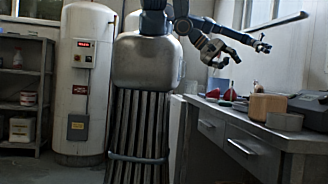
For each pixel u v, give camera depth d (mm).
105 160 2989
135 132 1451
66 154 2872
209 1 3621
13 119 3086
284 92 1903
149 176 1435
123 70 1396
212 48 978
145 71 1382
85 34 2790
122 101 1461
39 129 3030
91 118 2882
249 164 1027
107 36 2903
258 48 1835
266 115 946
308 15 1718
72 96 2826
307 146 772
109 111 3084
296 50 1809
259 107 1004
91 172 2808
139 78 1390
